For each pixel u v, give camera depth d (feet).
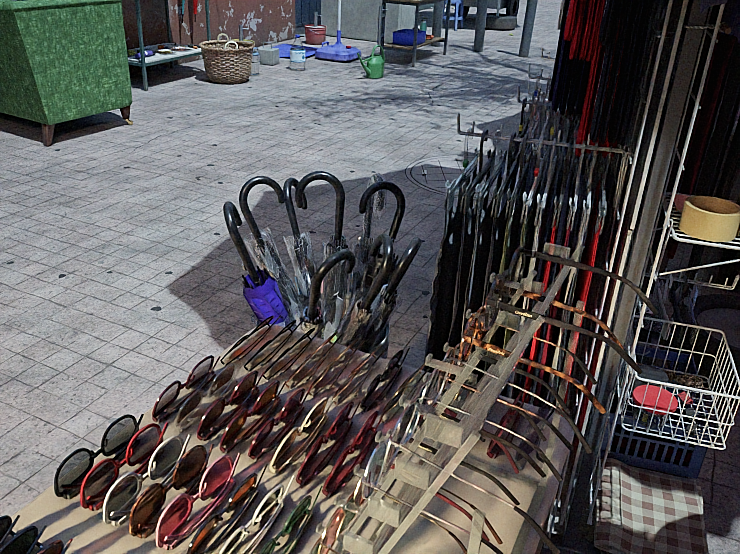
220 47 21.212
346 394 3.426
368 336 4.897
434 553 2.591
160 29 21.711
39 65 13.809
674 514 5.400
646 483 5.685
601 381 4.495
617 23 3.501
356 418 3.266
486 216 4.337
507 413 3.218
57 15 13.850
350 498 2.228
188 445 3.051
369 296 4.534
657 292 5.860
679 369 6.660
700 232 3.886
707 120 4.436
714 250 10.134
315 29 27.067
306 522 2.695
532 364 2.107
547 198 4.427
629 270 4.118
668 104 3.668
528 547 2.649
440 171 14.305
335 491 2.847
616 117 3.679
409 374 3.599
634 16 3.535
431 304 4.209
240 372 3.550
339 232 5.113
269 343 3.761
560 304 2.438
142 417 3.032
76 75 14.581
